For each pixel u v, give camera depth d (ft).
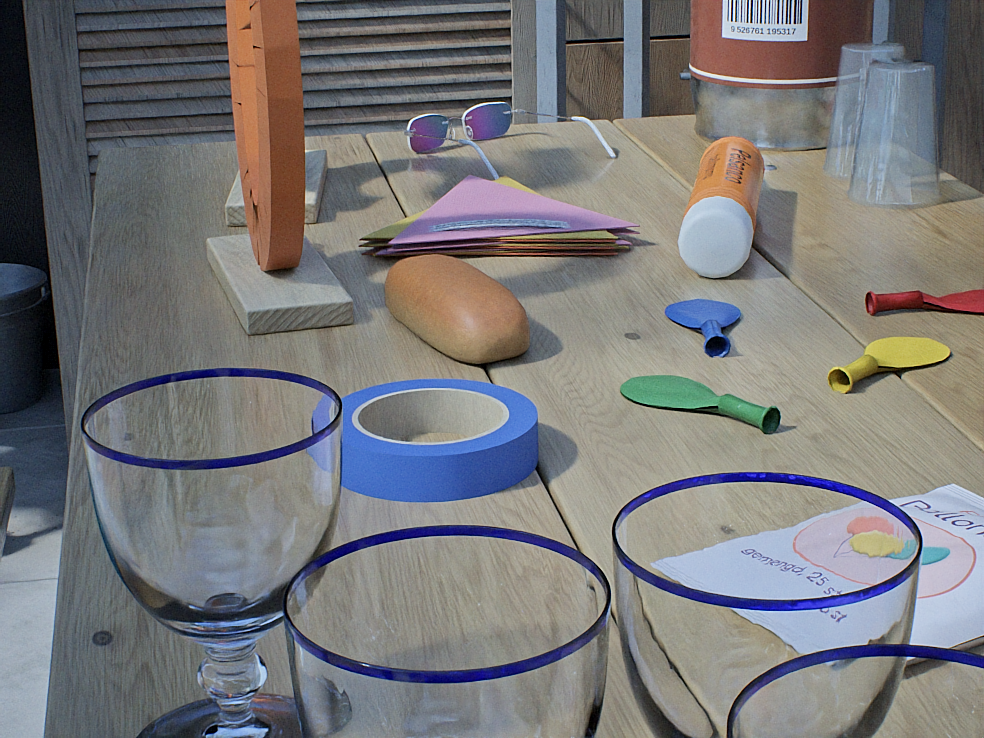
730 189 4.324
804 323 3.903
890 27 7.362
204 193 5.041
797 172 5.130
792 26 5.226
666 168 5.230
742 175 4.493
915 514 2.802
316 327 3.932
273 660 2.576
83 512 3.062
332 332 3.909
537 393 3.543
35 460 9.956
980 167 9.840
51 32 8.789
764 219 4.679
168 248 4.538
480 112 5.556
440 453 3.055
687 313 3.934
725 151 4.688
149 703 2.472
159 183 5.157
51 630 8.119
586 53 9.270
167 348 3.834
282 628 2.665
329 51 9.056
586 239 4.383
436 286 3.782
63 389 9.367
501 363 3.707
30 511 9.325
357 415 3.225
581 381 3.600
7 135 10.836
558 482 3.140
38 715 7.435
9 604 8.362
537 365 3.691
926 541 2.724
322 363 3.728
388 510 3.046
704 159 4.741
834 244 4.456
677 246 4.466
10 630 8.126
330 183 5.117
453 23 9.123
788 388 3.541
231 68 4.238
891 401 3.466
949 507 2.882
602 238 4.377
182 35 8.919
